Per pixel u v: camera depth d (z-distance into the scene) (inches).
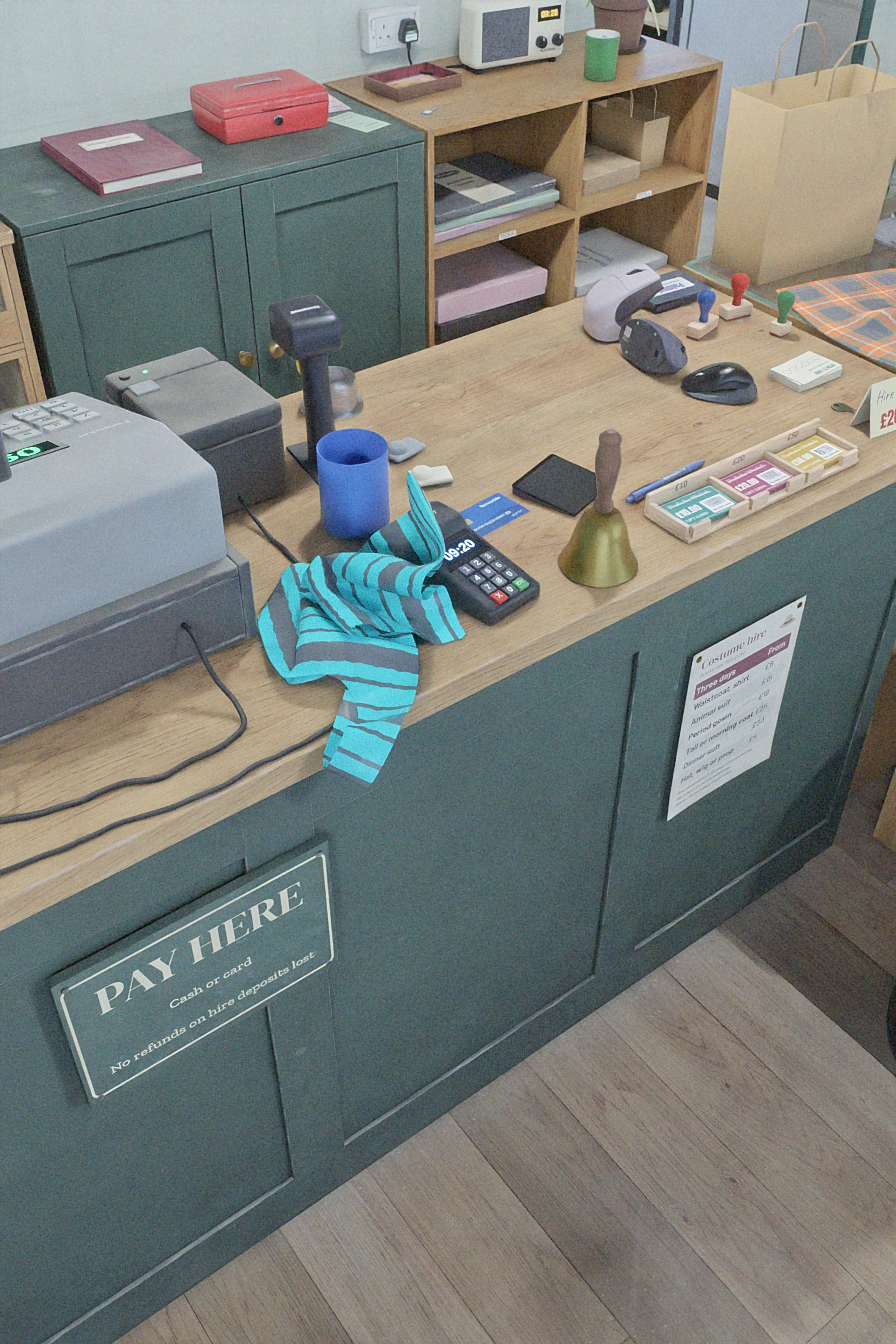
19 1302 56.23
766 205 74.57
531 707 55.95
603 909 70.95
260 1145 61.91
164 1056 51.57
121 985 47.45
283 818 48.90
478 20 114.11
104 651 46.61
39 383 96.03
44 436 49.79
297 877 50.61
